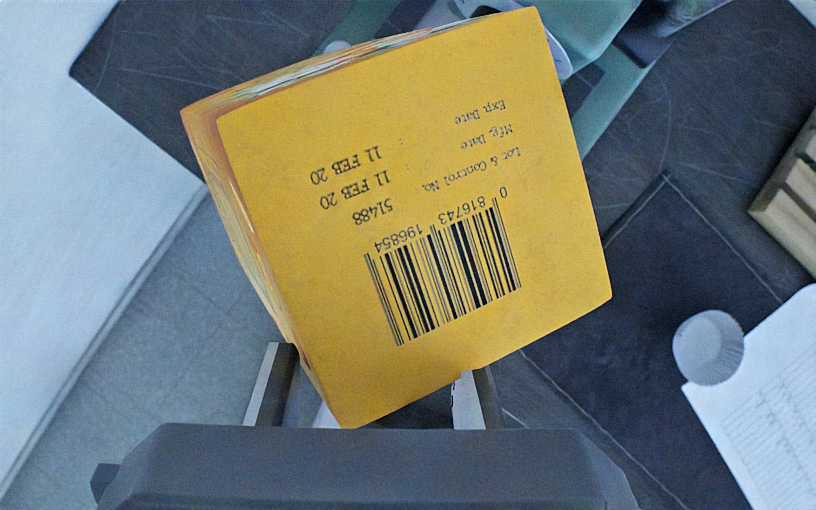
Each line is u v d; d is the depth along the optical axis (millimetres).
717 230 635
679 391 646
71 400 1522
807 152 604
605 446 652
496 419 172
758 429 654
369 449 143
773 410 653
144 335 1518
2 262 750
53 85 598
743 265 639
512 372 641
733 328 624
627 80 602
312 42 609
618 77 602
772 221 611
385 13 588
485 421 171
